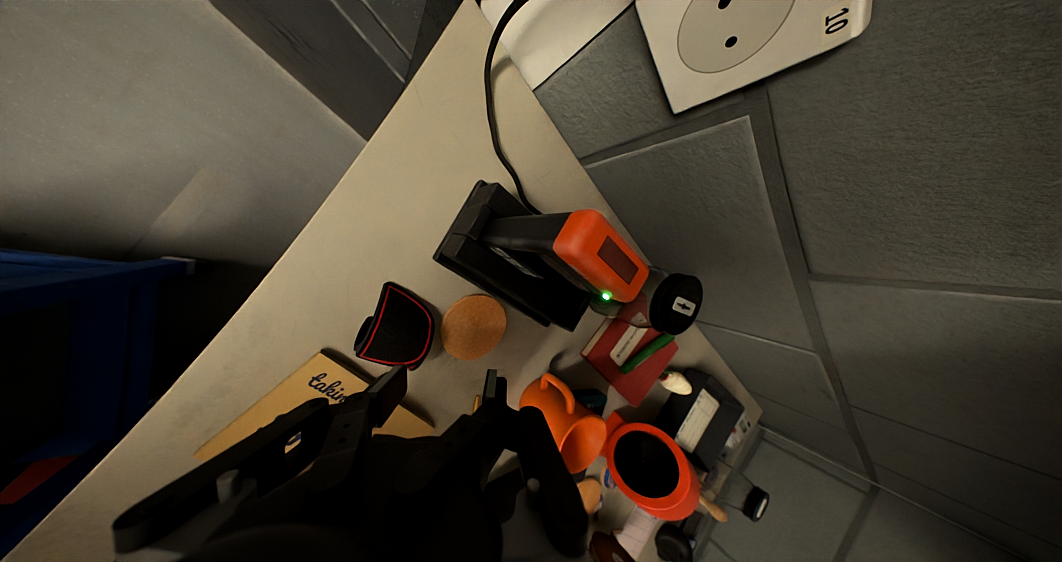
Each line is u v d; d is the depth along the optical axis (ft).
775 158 0.728
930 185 0.639
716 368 2.162
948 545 2.758
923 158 0.607
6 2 1.902
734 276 1.214
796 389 1.949
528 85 0.944
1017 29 0.464
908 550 2.835
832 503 3.145
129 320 1.847
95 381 1.848
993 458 1.481
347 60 1.573
